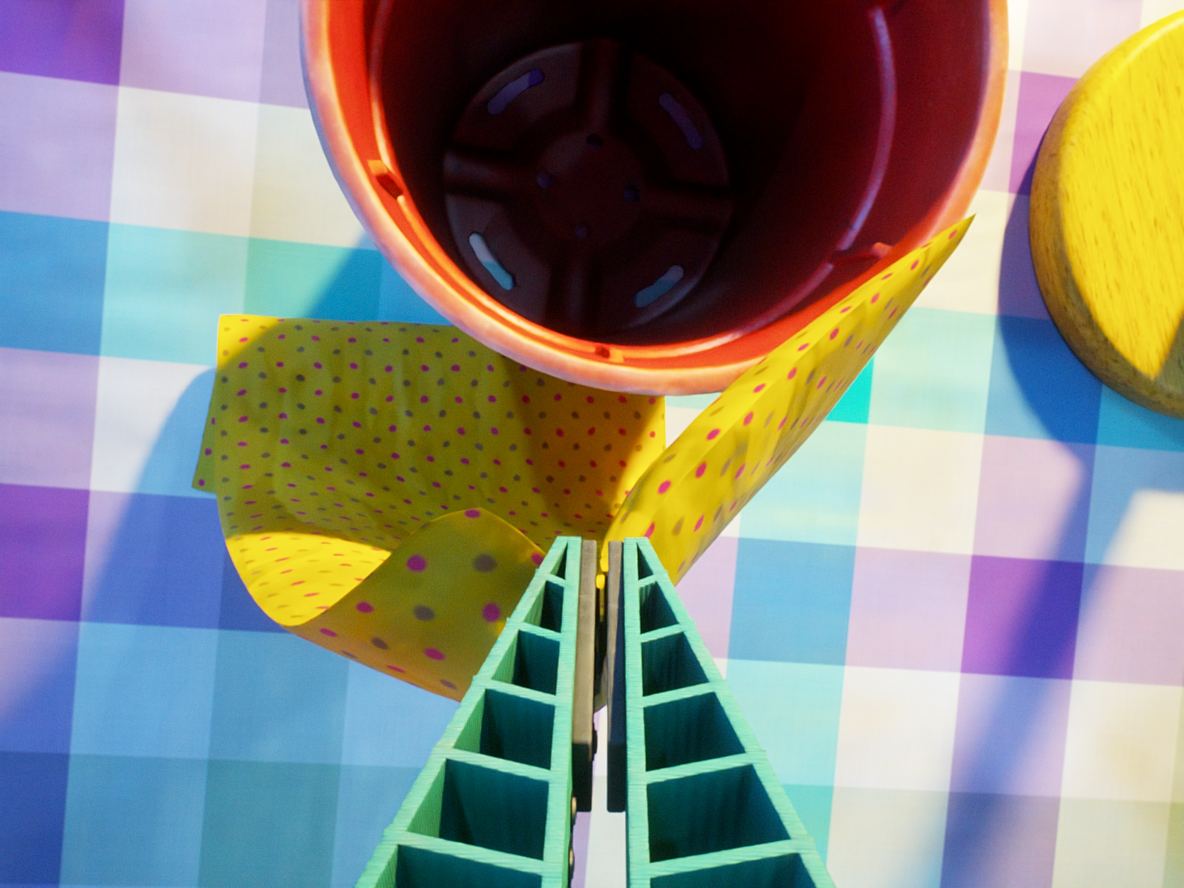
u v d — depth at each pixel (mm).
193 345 353
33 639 351
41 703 352
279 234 355
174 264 351
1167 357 374
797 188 306
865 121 265
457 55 317
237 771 361
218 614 358
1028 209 387
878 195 254
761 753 85
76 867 355
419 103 295
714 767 84
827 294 241
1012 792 396
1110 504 396
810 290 254
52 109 345
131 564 354
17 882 353
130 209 349
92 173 347
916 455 386
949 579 389
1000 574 392
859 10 257
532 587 108
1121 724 400
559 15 338
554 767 84
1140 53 369
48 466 349
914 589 388
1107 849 401
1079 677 397
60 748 353
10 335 346
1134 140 370
